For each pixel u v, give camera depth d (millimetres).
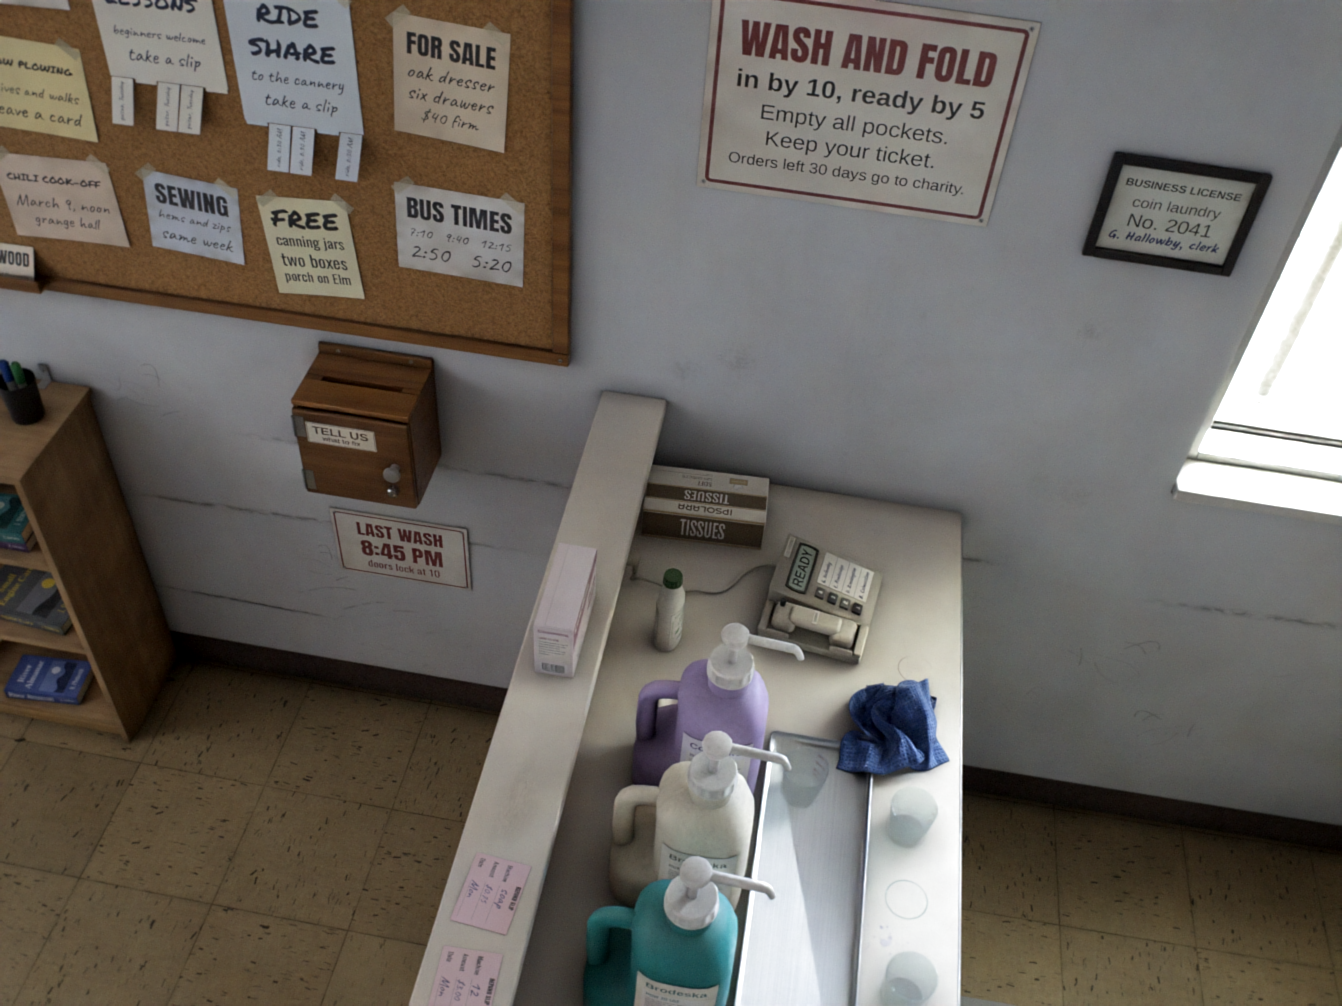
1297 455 2361
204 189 2179
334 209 2166
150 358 2501
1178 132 1853
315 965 2665
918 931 1830
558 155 2017
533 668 1906
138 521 2864
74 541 2625
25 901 2718
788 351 2246
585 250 2164
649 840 1791
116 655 2881
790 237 2083
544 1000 1723
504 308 2260
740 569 2307
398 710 3137
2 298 2451
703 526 2315
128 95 2054
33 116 2124
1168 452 2268
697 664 1855
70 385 2574
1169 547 2427
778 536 2371
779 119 1937
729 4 1824
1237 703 2709
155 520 2851
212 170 2150
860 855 1907
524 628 2911
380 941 2713
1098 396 2207
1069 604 2578
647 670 2132
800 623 2156
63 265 2349
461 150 2049
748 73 1893
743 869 1744
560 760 1795
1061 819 3035
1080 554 2476
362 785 2981
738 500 2326
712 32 1858
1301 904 2909
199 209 2210
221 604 3033
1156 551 2439
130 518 2848
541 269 2189
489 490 2612
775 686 2126
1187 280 2021
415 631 2984
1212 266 1985
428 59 1944
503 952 1589
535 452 2516
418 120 2020
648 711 1876
